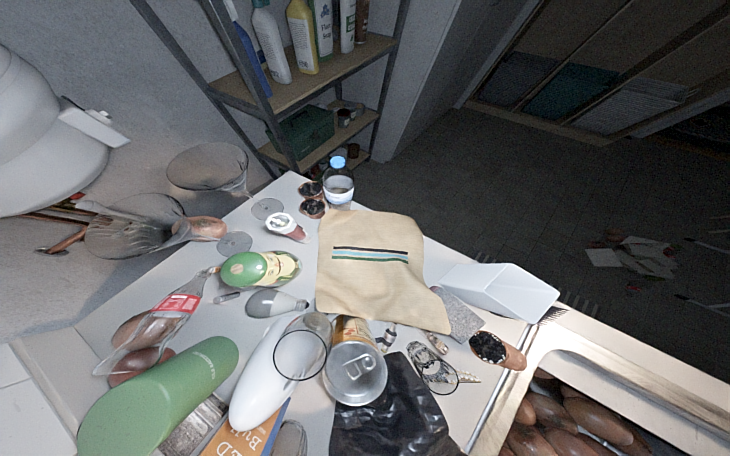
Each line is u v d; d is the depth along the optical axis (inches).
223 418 9.00
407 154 62.44
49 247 15.68
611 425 11.33
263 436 6.96
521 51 59.77
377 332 10.41
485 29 36.19
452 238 48.98
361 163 61.23
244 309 11.11
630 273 43.99
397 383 9.07
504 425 8.58
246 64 15.82
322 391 9.35
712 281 42.75
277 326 9.57
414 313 9.15
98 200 24.59
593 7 47.01
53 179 10.33
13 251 13.80
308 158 36.24
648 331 38.87
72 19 14.85
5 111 7.74
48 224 18.71
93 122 11.32
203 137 28.63
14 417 7.11
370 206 53.93
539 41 56.14
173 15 18.33
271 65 21.57
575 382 10.40
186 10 18.70
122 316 11.12
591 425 11.73
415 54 30.03
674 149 60.34
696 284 42.57
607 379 10.42
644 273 41.02
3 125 7.75
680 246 44.15
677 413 9.54
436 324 8.59
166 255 26.44
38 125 8.91
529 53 59.26
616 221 49.87
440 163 60.34
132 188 26.50
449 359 9.79
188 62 20.74
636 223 49.47
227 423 6.78
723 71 45.25
